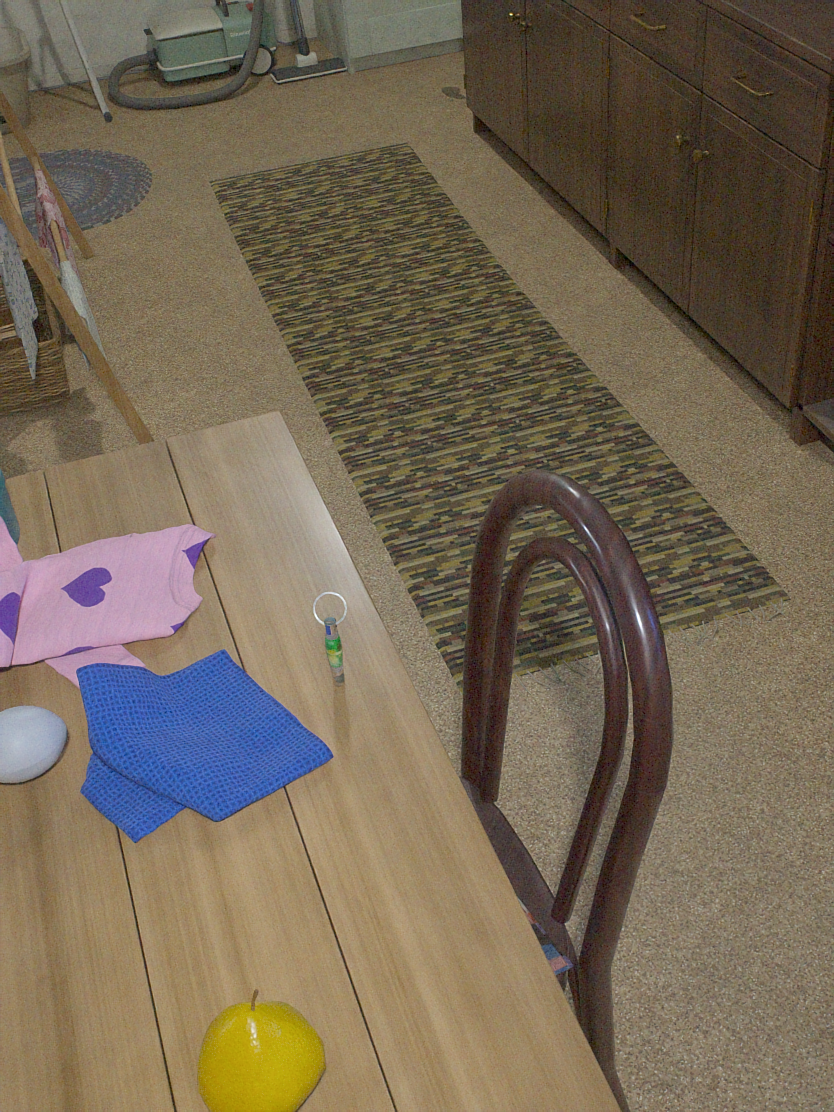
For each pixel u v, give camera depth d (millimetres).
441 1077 888
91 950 986
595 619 1126
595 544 1092
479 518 2562
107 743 1098
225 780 1081
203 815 1079
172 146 4161
